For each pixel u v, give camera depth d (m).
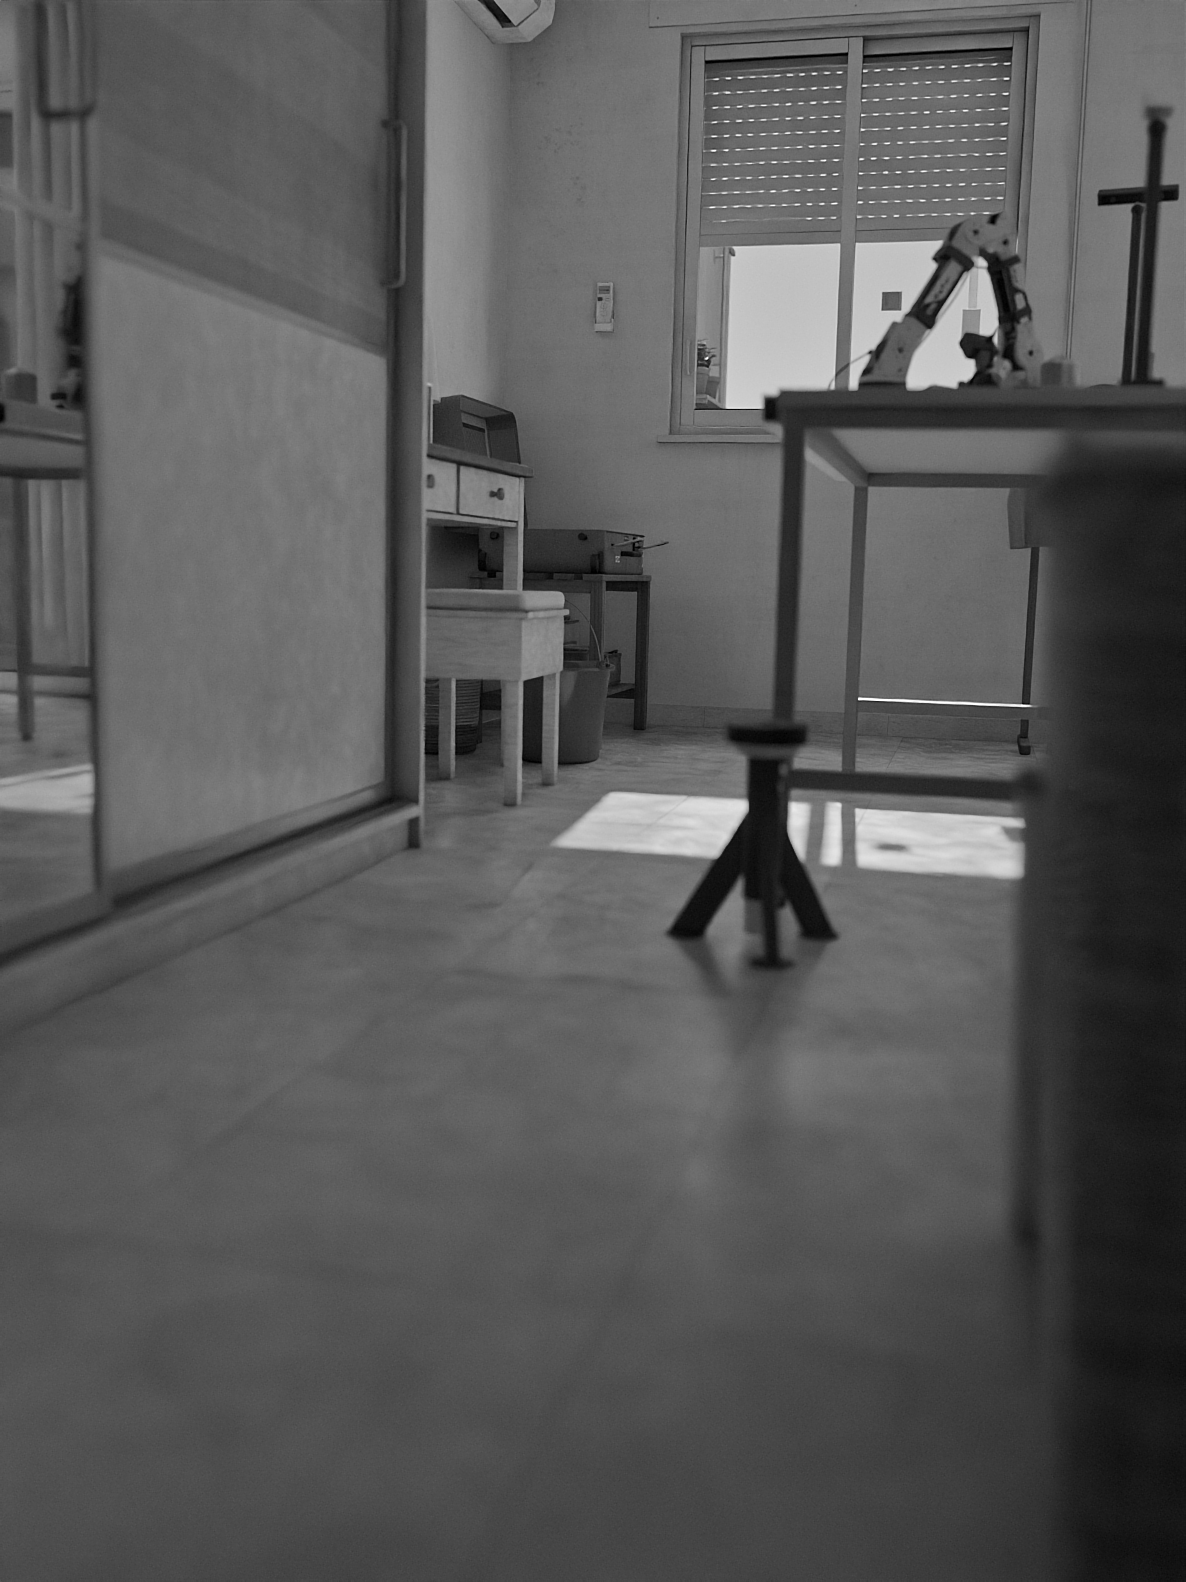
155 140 1.866
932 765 4.162
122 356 1.824
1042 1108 0.987
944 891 2.480
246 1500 0.821
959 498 4.758
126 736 1.881
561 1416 0.911
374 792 2.665
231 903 2.097
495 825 3.018
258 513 2.189
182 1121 1.379
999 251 2.840
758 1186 1.263
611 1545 0.790
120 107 1.787
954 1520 0.818
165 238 1.902
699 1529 0.805
